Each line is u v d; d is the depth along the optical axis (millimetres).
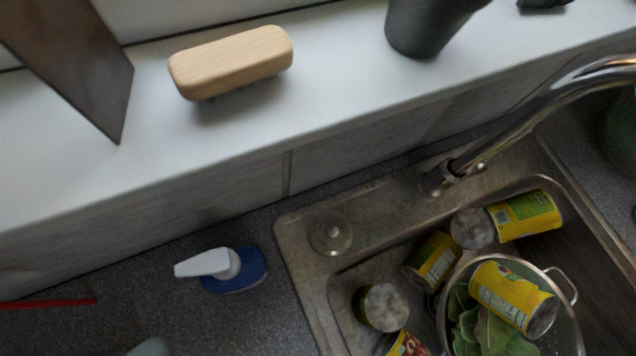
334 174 472
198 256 273
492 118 568
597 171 562
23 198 204
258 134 242
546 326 466
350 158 433
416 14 243
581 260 547
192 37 270
